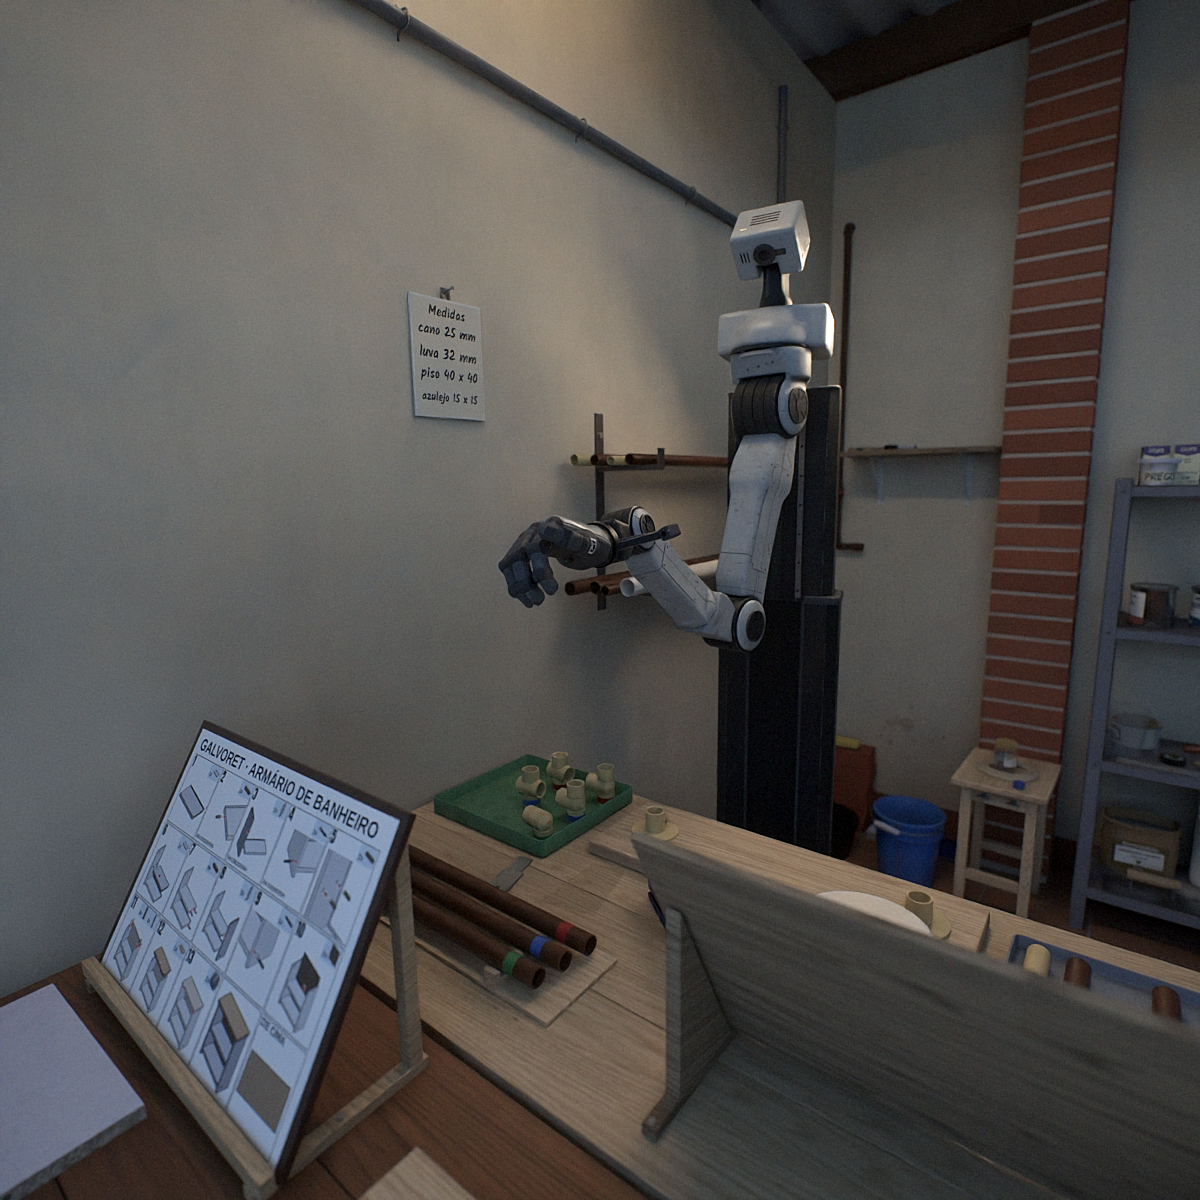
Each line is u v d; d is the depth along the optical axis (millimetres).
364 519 1138
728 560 1266
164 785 932
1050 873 2415
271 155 968
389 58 1097
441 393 1228
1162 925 2119
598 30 1477
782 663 1503
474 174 1252
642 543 959
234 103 923
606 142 1494
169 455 902
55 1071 679
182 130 878
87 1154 606
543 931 869
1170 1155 432
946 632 2546
